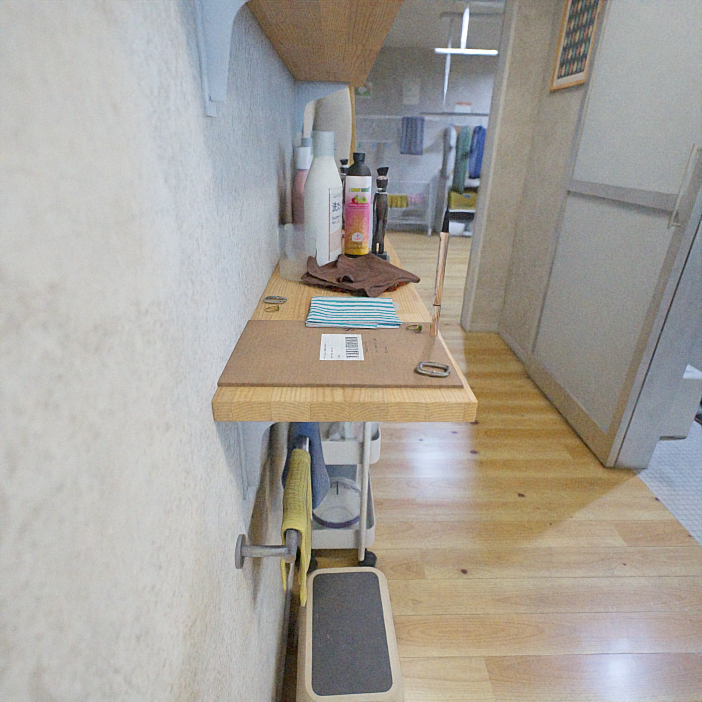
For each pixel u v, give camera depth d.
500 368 2.551
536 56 2.379
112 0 0.232
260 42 0.688
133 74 0.257
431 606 1.222
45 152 0.179
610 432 1.734
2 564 0.158
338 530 1.251
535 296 2.493
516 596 1.255
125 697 0.254
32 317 0.173
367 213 0.932
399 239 5.970
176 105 0.327
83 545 0.209
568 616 1.205
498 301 2.969
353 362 0.497
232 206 0.509
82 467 0.208
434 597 1.246
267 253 0.780
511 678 1.061
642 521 1.522
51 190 0.183
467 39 5.218
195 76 0.371
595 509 1.567
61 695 0.193
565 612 1.215
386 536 1.436
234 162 0.517
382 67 5.801
